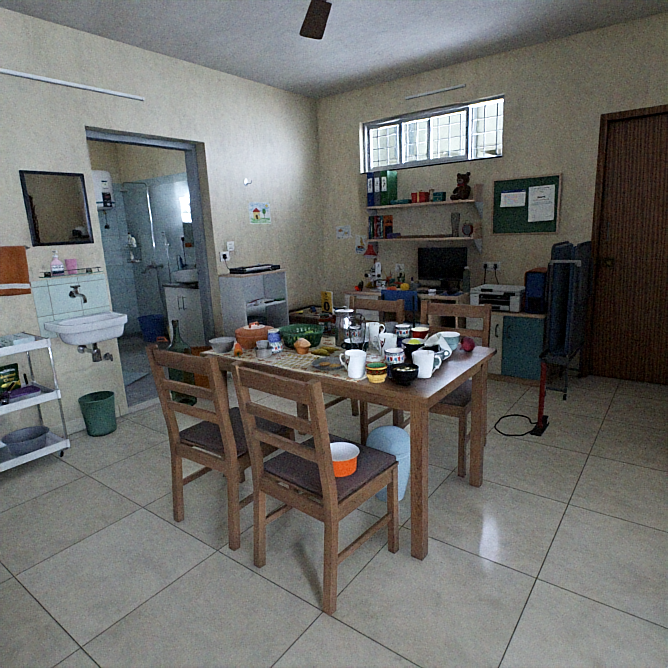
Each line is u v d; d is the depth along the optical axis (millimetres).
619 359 3942
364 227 5094
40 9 2822
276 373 2253
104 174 5846
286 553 2028
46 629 1681
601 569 1850
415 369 1872
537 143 3907
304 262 5242
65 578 1933
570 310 3461
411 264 4846
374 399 1929
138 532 2215
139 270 6555
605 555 1926
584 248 3551
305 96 4977
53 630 1675
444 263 4392
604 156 3644
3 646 1616
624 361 3922
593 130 3651
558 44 3669
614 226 3764
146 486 2620
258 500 1891
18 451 2848
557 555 1940
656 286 3678
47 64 3003
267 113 4569
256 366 2255
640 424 3111
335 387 2044
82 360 3380
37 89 2972
